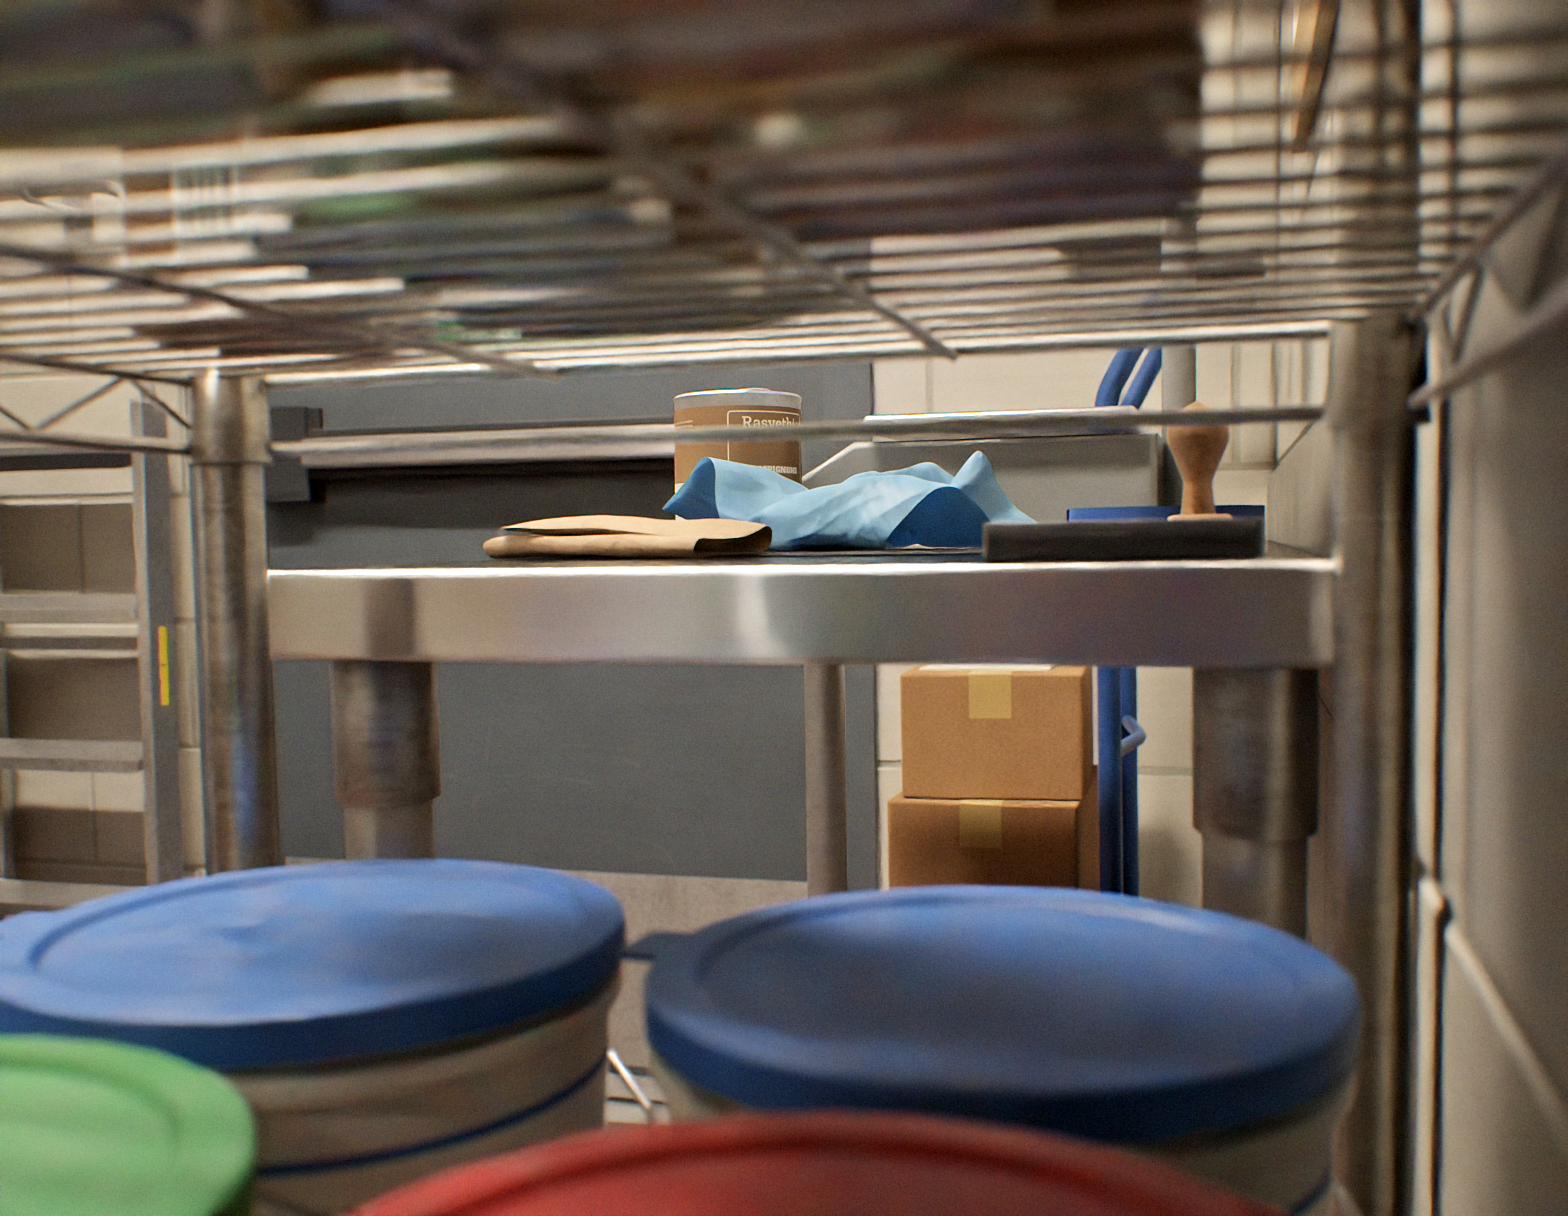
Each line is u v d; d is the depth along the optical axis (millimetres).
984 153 282
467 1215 279
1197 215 320
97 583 2471
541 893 536
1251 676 592
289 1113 399
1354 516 490
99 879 2510
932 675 1686
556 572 641
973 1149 301
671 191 296
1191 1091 337
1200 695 609
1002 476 1179
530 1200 287
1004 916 494
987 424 537
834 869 1518
